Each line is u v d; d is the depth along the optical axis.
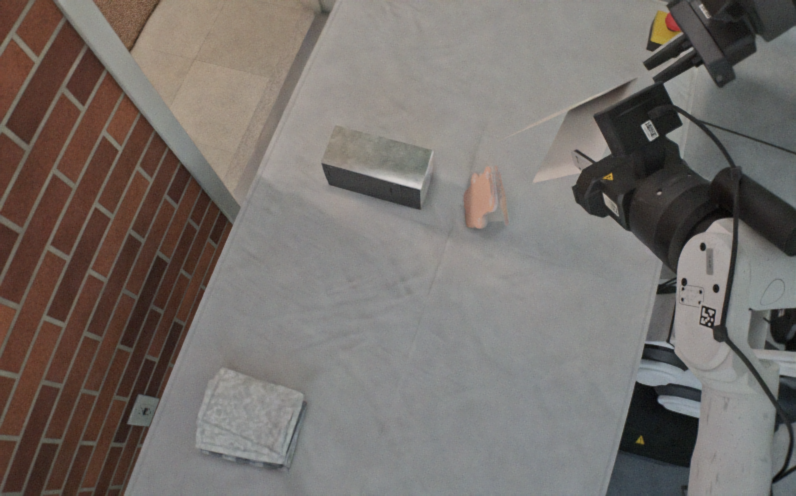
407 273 1.113
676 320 0.514
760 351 0.964
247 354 1.080
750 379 0.471
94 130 0.949
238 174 2.058
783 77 2.098
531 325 1.076
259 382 1.034
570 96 1.209
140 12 2.282
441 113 1.207
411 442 1.025
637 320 1.070
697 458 0.513
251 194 1.172
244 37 2.229
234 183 2.049
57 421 1.060
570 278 1.098
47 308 0.956
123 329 1.214
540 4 1.280
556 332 1.070
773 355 0.945
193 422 1.047
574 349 1.060
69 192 0.933
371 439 1.029
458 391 1.047
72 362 1.065
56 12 0.781
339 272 1.119
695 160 2.008
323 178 1.175
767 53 2.131
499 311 1.086
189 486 1.014
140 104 1.032
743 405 0.482
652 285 1.088
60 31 0.801
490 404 1.038
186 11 2.282
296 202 1.163
